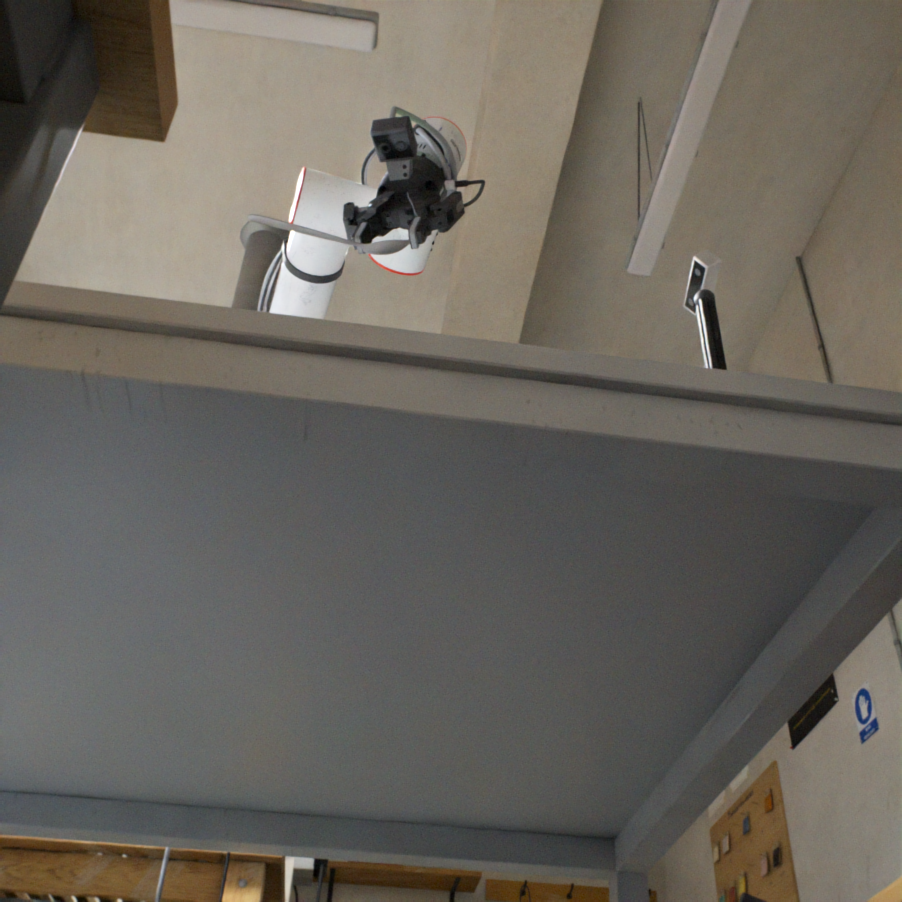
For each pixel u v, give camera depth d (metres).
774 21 3.317
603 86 3.513
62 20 0.507
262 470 0.826
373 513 0.868
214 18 2.642
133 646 1.063
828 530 0.870
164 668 1.100
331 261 1.362
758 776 3.928
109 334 0.701
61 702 1.172
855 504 0.840
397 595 0.970
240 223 4.010
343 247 1.355
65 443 0.806
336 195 1.299
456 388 0.718
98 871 1.868
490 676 1.094
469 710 1.160
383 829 1.435
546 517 0.866
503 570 0.932
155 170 3.828
